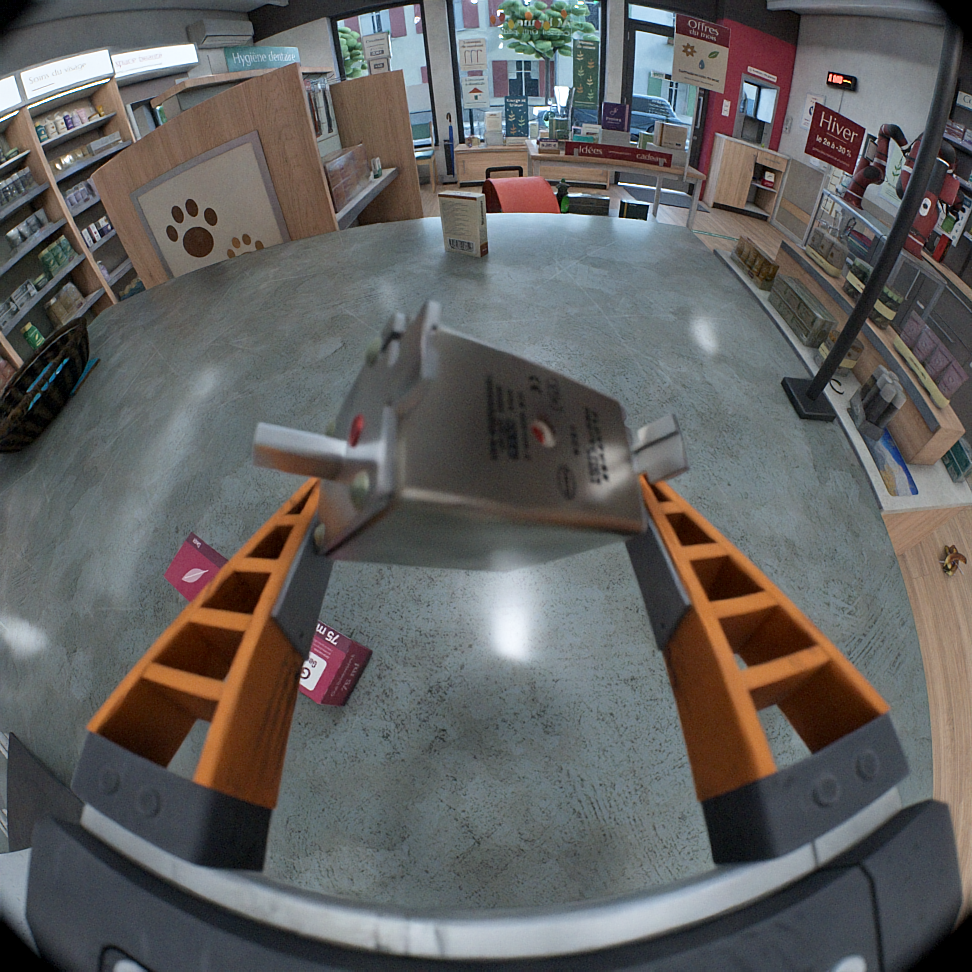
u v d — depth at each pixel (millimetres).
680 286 497
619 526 63
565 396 66
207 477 341
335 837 168
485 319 451
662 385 374
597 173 3341
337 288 536
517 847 166
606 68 2510
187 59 1248
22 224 720
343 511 56
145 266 757
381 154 1323
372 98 1087
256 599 69
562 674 231
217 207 666
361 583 275
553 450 59
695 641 53
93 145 938
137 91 1097
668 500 78
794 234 2918
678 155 1534
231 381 428
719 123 2608
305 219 737
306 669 202
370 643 249
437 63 2553
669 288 492
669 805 171
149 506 325
